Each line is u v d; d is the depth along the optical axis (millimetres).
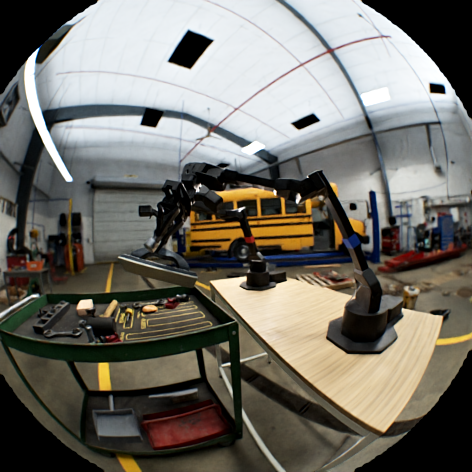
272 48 3358
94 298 603
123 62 2967
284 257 7252
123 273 5308
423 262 2587
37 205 4508
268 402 752
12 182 2195
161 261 8652
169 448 282
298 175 10137
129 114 5360
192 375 1068
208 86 5452
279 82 4993
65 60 1366
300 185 332
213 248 6270
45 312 366
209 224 6311
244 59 4002
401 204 5232
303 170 9806
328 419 475
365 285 306
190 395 691
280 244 5626
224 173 410
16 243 2646
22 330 198
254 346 1480
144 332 432
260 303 658
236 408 414
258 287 855
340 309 487
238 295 778
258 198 5821
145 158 9584
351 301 372
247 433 508
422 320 231
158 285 3928
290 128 8058
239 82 5208
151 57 3221
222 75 4844
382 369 169
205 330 385
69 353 217
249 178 394
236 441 450
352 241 324
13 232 2337
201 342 381
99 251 7690
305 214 5390
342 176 7837
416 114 3368
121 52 2489
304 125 6330
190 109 6881
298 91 5309
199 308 647
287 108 6516
